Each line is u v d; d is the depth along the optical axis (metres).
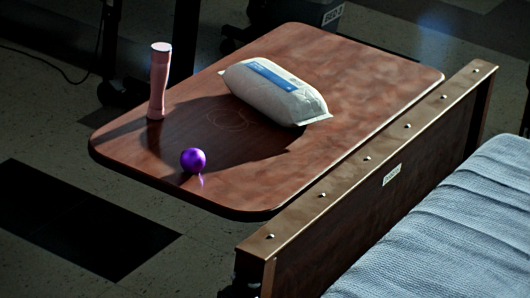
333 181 2.118
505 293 2.101
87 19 4.646
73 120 3.964
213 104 2.412
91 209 3.530
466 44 4.870
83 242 3.383
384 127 2.432
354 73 2.609
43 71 4.235
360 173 2.152
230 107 2.410
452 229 2.262
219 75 2.524
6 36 4.439
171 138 2.277
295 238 1.965
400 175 2.328
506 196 2.387
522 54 4.856
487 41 4.923
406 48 4.764
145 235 3.451
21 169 3.669
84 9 4.722
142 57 4.420
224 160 2.232
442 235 2.241
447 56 4.747
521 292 2.113
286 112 2.330
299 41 2.715
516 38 4.988
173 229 3.495
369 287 2.073
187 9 3.814
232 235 3.506
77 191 3.603
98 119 3.990
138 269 3.307
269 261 1.910
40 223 3.436
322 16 4.469
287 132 2.351
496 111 4.390
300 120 2.329
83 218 3.485
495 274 2.153
